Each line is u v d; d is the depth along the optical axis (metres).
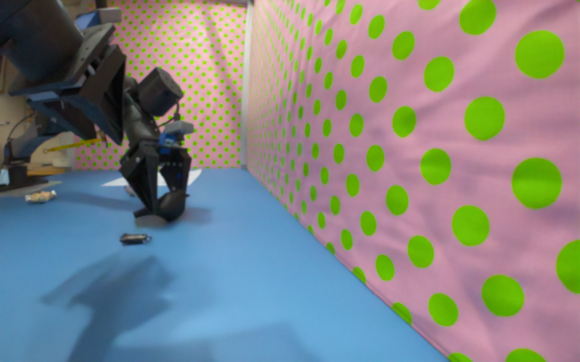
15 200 0.311
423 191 0.134
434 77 0.118
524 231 0.068
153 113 0.325
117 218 0.317
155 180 0.292
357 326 0.138
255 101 0.792
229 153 1.051
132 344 0.102
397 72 0.150
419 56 0.127
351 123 0.217
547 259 0.055
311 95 0.310
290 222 0.363
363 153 0.200
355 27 0.195
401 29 0.138
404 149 0.150
